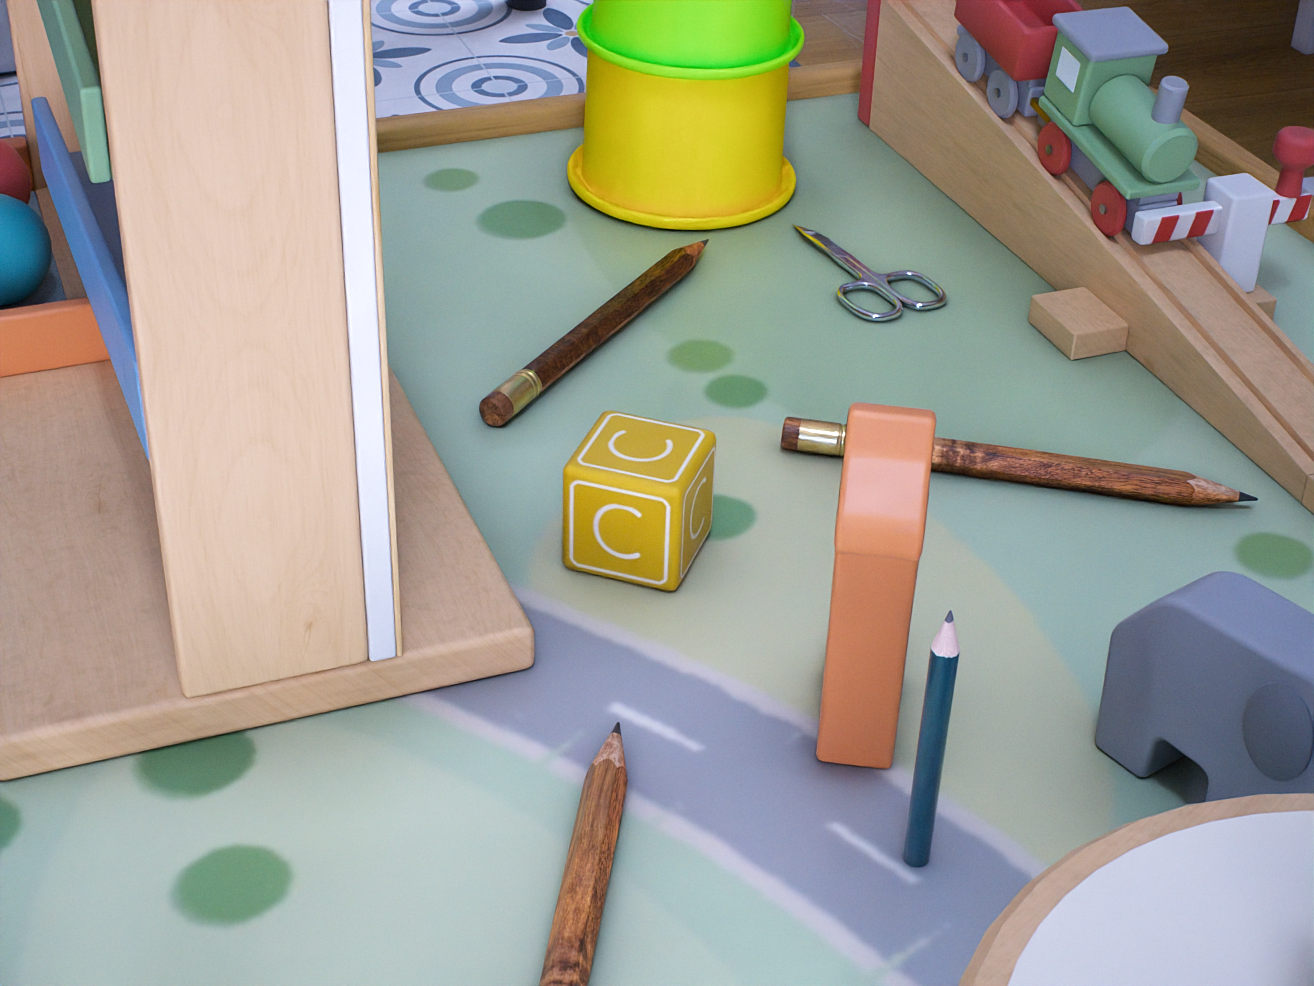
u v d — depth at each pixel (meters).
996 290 0.820
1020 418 0.736
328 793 0.556
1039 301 0.788
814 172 0.911
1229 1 2.608
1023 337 0.787
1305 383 0.731
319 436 0.532
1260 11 2.580
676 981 0.502
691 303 0.802
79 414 0.688
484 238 0.845
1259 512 0.688
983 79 0.868
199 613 0.548
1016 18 0.818
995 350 0.778
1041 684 0.606
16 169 0.775
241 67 0.470
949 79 0.873
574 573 0.646
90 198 0.710
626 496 0.623
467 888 0.527
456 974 0.501
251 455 0.527
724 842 0.544
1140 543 0.670
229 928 0.512
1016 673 0.610
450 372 0.751
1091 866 0.398
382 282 0.514
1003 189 0.846
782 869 0.536
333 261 0.506
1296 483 0.694
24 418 0.685
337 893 0.524
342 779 0.561
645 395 0.741
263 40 0.468
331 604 0.563
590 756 0.572
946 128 0.883
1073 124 0.794
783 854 0.541
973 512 0.683
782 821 0.552
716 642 0.618
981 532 0.673
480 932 0.514
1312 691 0.505
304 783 0.559
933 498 0.689
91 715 0.556
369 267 0.511
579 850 0.525
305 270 0.504
